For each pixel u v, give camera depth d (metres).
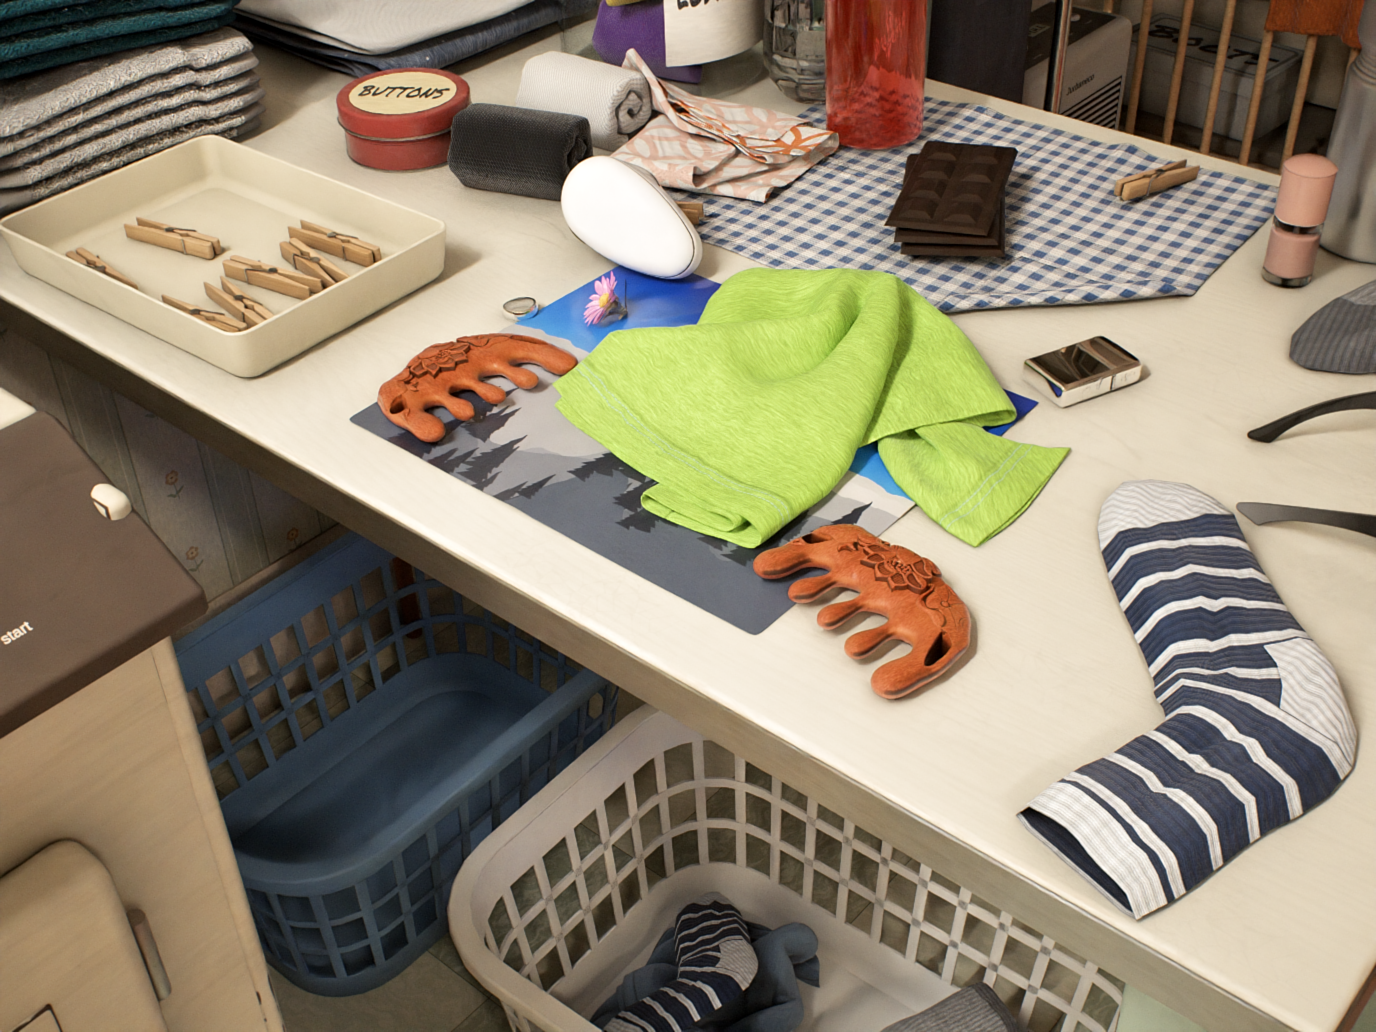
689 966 1.490
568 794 1.498
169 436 1.701
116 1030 0.784
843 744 0.667
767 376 0.860
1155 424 0.852
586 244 1.032
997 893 0.627
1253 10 2.857
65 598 0.693
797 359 0.869
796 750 0.670
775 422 0.823
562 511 0.800
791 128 1.135
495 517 0.799
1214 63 2.736
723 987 1.445
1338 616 0.725
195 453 1.737
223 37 1.151
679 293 0.976
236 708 1.754
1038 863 0.614
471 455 0.842
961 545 0.772
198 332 0.902
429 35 1.224
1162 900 0.593
